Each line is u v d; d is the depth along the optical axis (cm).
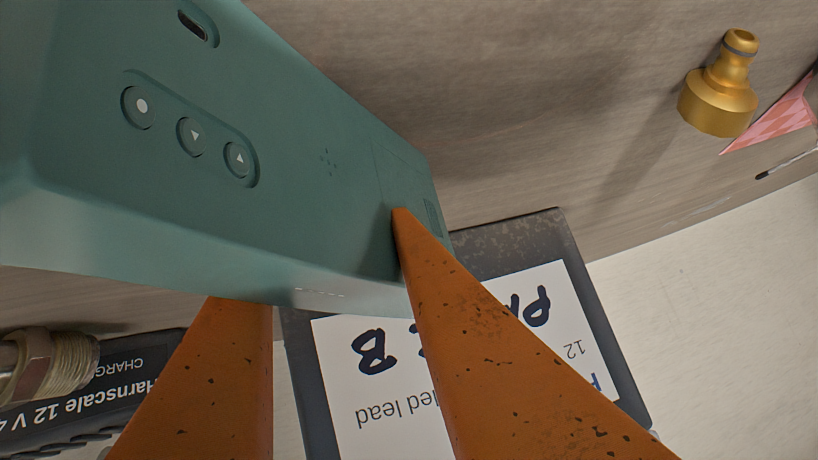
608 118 24.6
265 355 8.9
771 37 24.8
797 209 76.1
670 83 24.2
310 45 13.4
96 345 23.6
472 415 7.8
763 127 38.0
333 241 10.4
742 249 67.7
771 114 35.9
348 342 23.1
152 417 6.8
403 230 12.9
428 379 23.1
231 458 6.5
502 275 28.6
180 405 7.1
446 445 21.1
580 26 17.4
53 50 5.4
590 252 52.8
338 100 14.4
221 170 8.1
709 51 23.1
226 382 7.7
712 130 21.8
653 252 63.2
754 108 21.7
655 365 52.5
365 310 13.1
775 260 68.0
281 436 36.4
